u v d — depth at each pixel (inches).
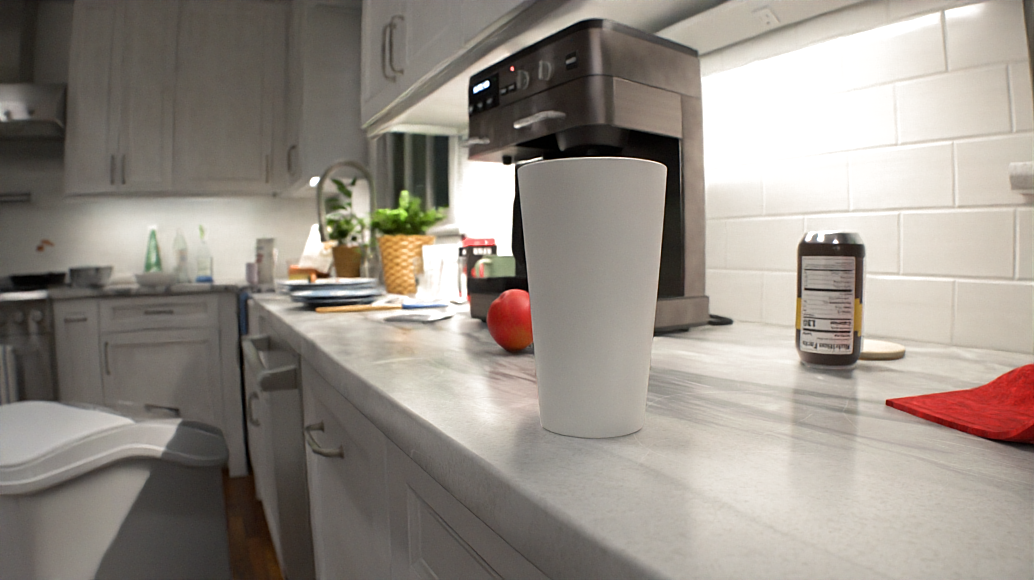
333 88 107.73
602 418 12.88
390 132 104.62
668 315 29.32
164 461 49.00
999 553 6.18
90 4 104.10
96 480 41.84
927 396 14.10
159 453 47.92
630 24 38.44
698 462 11.09
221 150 119.66
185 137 115.83
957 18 21.56
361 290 53.44
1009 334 20.68
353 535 29.73
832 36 28.03
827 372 18.92
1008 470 8.79
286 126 125.14
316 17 105.21
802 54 29.96
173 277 109.97
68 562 38.36
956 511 7.62
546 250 12.88
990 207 21.25
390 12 57.75
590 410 12.89
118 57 107.98
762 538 7.75
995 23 19.93
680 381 18.58
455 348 26.46
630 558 7.59
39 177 112.27
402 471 20.26
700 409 15.04
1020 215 19.99
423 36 49.35
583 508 9.25
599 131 29.01
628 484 10.19
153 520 47.89
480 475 11.70
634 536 8.17
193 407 109.21
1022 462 9.03
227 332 111.37
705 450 11.77
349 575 31.54
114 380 101.88
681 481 10.17
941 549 6.62
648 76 27.88
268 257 100.24
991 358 19.54
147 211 123.96
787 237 32.06
